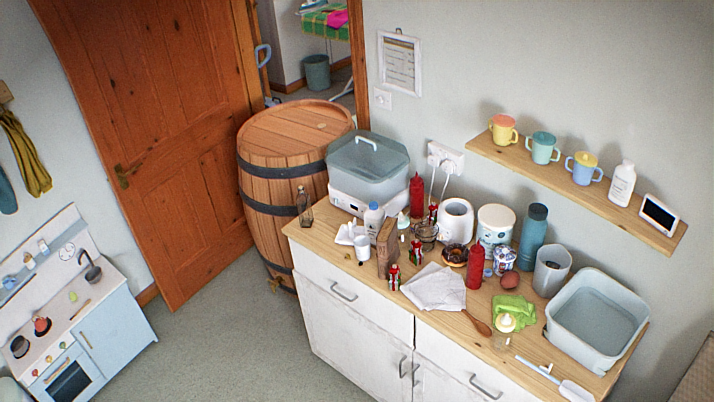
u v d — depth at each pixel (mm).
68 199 2169
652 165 1324
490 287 1823
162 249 2622
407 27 1525
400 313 1855
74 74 1599
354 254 1925
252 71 2386
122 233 2587
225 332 2865
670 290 1598
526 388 1636
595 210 1399
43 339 2244
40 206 2051
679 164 1249
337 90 4224
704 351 1494
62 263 2323
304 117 2347
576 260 1828
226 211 2858
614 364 1649
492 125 1645
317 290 2171
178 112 2167
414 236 1962
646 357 1890
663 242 1325
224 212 2850
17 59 1558
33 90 1670
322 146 2153
